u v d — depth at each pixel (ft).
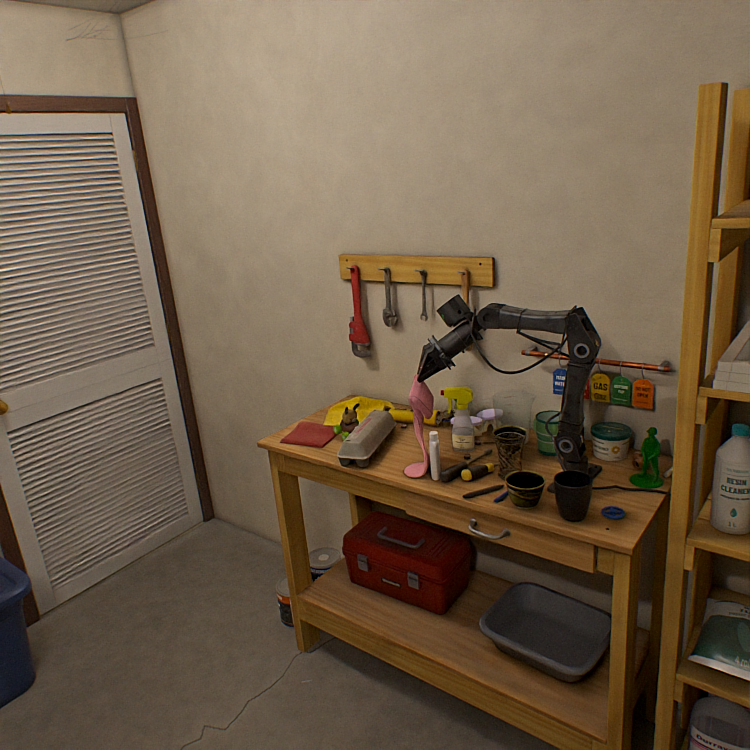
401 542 7.269
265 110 7.685
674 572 4.825
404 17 6.231
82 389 9.060
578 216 5.778
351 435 6.281
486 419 6.661
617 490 5.402
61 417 8.890
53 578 9.088
